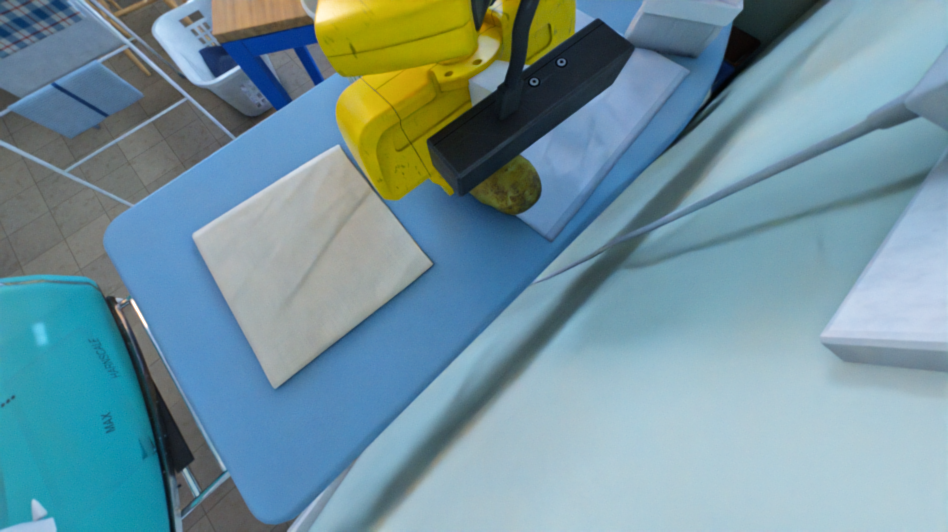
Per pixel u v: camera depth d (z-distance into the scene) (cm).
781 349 8.5
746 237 14.8
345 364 23.6
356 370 23.4
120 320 27.1
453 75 16.3
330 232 26.7
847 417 6.2
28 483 18.1
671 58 33.1
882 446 5.4
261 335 24.0
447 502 16.6
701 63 32.8
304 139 30.3
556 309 33.3
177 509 22.8
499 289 25.3
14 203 126.6
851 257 9.2
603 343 17.5
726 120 47.0
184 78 147.2
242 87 140.6
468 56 16.6
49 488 18.4
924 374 5.8
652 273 20.3
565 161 29.0
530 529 10.3
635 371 13.0
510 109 13.2
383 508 24.2
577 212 27.4
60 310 23.9
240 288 25.2
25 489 17.9
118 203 125.9
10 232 122.4
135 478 21.6
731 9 27.9
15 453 18.4
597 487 9.6
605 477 9.7
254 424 22.3
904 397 5.7
